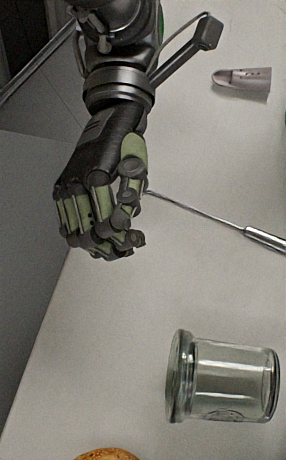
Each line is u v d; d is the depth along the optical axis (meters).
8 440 0.886
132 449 0.883
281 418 0.894
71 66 1.592
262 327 0.925
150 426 0.891
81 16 0.749
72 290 0.937
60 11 1.553
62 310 0.930
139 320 0.927
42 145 1.313
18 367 1.206
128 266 0.946
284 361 0.913
